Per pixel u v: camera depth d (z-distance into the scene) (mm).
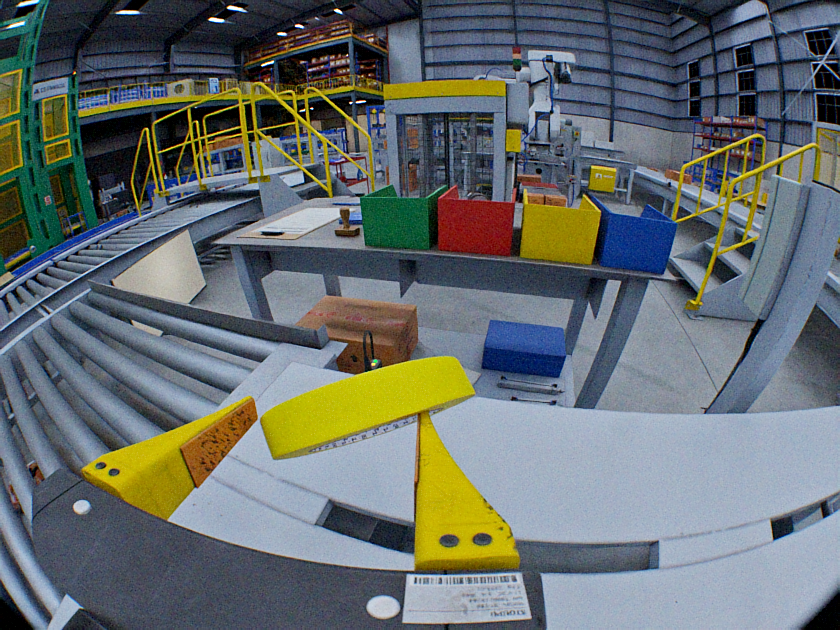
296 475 303
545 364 1125
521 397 1072
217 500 258
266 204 2928
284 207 2891
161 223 2501
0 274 3175
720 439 276
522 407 388
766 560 93
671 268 2313
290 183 3892
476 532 61
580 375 1431
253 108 2351
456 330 1828
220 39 13209
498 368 1196
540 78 3583
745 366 344
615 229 563
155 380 656
